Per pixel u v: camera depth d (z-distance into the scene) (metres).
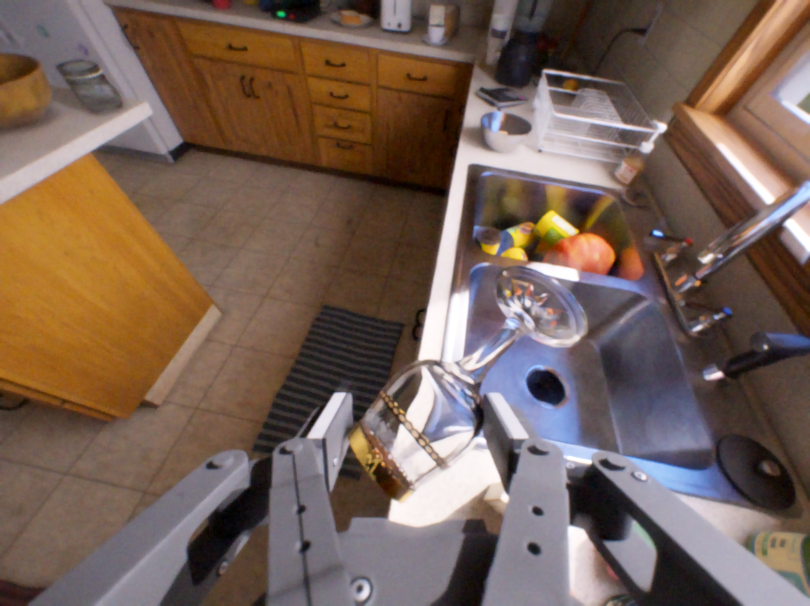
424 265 1.896
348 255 1.892
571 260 0.759
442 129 1.876
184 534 0.064
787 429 0.464
